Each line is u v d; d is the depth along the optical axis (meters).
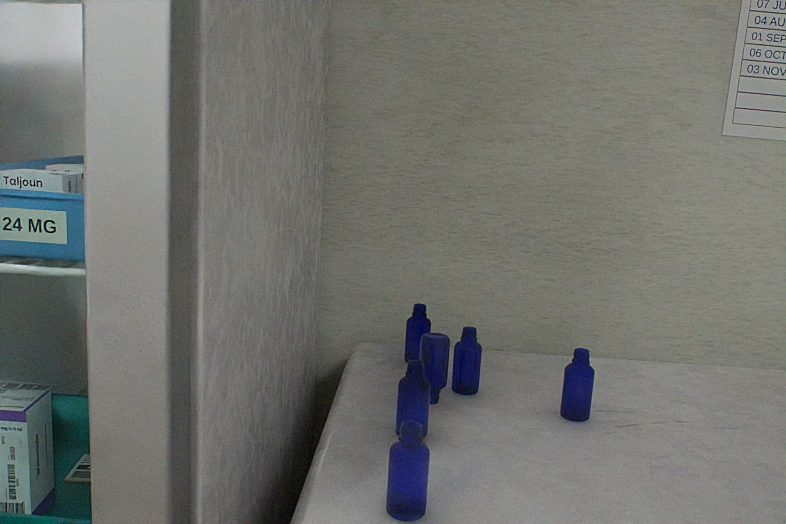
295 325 0.954
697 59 1.121
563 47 1.127
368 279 1.207
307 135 0.950
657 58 1.123
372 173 1.176
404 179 1.175
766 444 0.821
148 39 0.451
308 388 1.105
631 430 0.841
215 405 0.594
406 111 1.156
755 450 0.804
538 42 1.128
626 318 1.198
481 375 0.995
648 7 1.110
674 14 1.110
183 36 0.471
